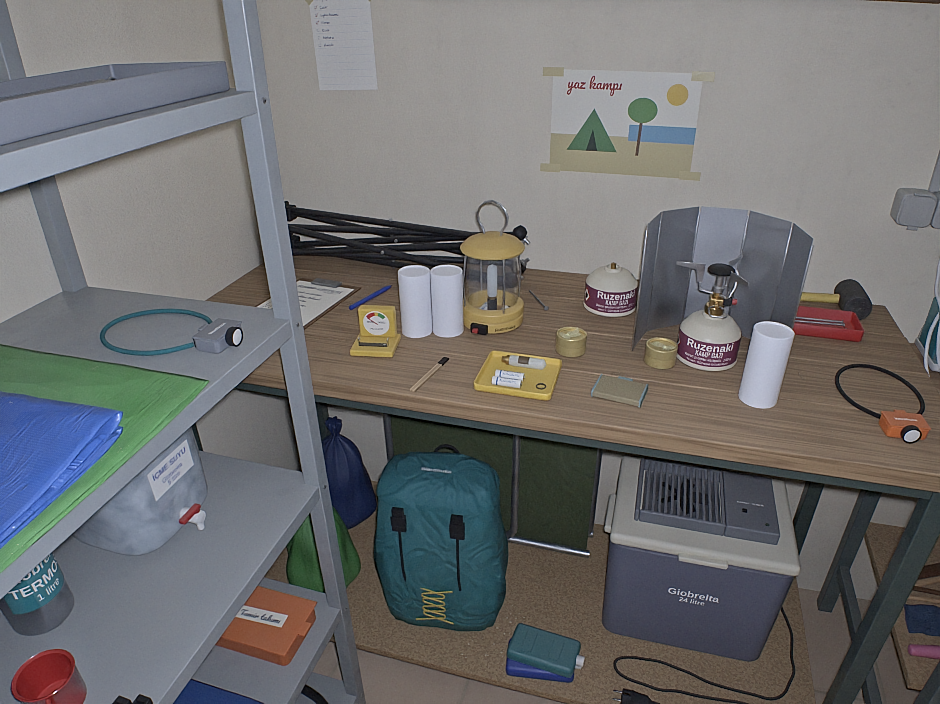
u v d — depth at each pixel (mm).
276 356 1174
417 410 1066
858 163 1227
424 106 1425
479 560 1376
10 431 636
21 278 985
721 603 1364
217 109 724
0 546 529
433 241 1511
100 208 1117
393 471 1373
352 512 1794
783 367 971
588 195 1416
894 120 1172
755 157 1278
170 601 885
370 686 1532
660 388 1061
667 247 1160
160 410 705
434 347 1195
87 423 637
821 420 972
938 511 911
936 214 1185
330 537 1167
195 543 983
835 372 1096
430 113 1429
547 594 1624
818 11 1126
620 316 1295
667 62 1243
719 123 1268
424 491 1326
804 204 1293
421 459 1398
